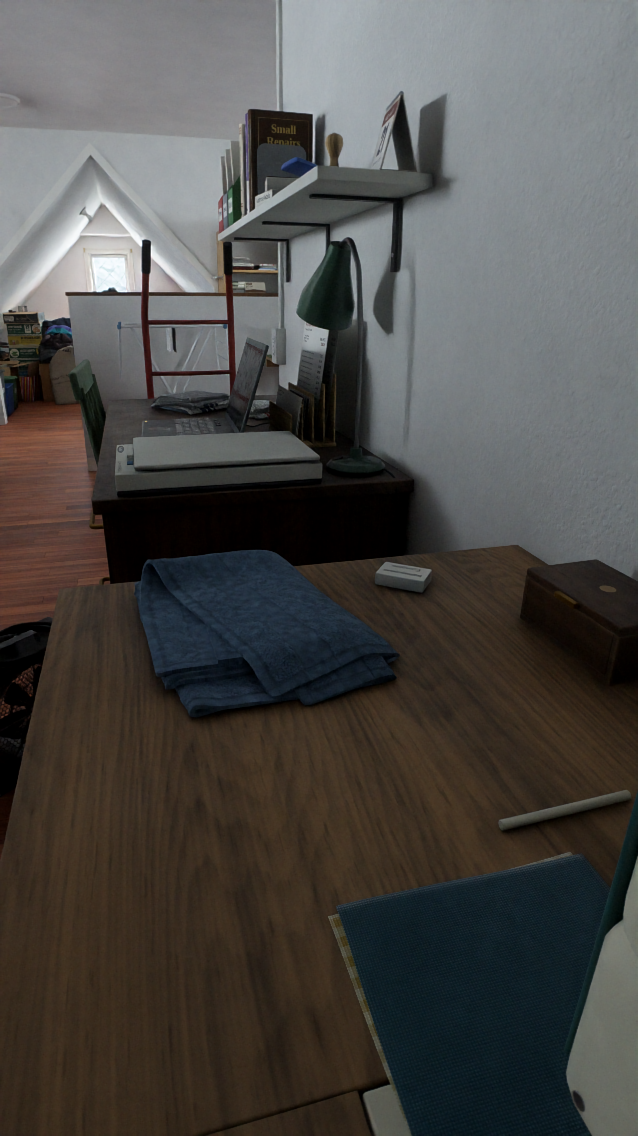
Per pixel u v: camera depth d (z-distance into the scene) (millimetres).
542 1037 291
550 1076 275
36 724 508
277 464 1152
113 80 3883
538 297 806
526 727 512
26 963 323
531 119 781
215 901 360
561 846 399
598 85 665
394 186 1035
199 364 4136
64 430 5472
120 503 1088
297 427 1454
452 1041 289
